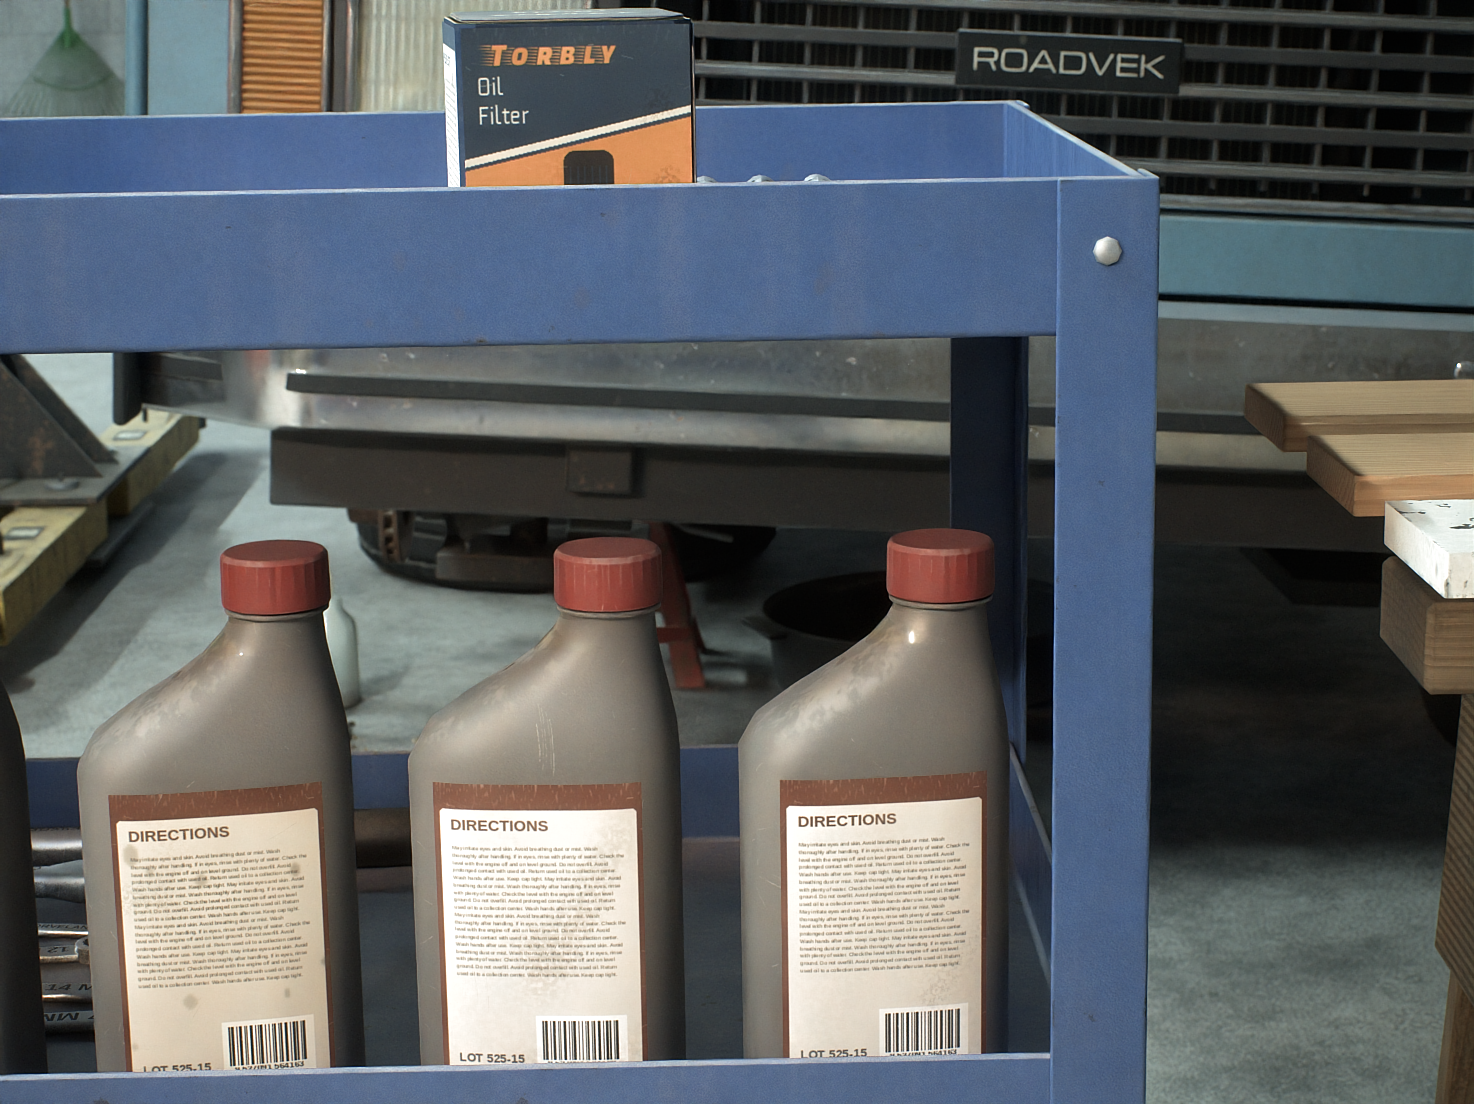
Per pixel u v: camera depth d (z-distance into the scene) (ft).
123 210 3.183
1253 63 8.972
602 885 3.487
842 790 3.465
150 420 16.596
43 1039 3.635
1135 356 3.226
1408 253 8.348
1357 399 4.191
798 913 3.499
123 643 13.080
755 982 3.548
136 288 3.203
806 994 3.521
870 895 3.498
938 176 4.526
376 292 3.208
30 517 13.913
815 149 4.513
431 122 4.493
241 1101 3.415
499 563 10.644
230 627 3.492
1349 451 3.790
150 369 8.452
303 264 3.200
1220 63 8.296
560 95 3.258
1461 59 8.285
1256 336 8.198
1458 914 4.173
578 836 3.473
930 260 3.211
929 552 3.452
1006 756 3.517
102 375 20.924
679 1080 3.419
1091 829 3.346
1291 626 13.056
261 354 8.184
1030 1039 3.895
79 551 13.921
